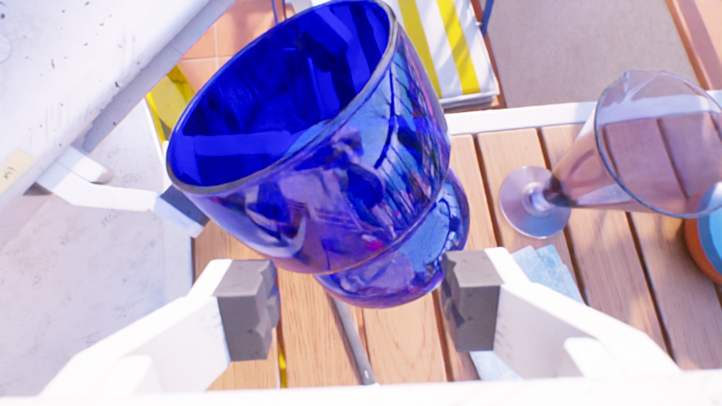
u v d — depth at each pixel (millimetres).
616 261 366
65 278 454
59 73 105
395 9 712
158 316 70
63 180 112
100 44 109
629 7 678
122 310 450
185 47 145
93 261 462
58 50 105
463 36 709
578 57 821
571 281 355
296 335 325
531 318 70
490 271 80
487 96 692
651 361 54
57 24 105
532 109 403
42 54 104
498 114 398
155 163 499
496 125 394
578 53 820
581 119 405
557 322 65
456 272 81
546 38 922
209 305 75
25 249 459
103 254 465
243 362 316
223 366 81
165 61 142
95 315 446
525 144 390
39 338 435
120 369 57
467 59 697
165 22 117
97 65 109
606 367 54
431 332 335
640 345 57
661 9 618
